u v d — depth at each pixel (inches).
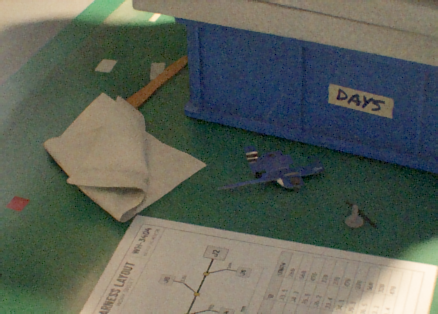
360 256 39.83
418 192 42.91
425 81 41.52
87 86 50.15
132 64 51.60
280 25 41.94
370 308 37.59
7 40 54.07
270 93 45.22
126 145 44.64
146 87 49.60
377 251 40.13
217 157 45.29
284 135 45.79
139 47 52.89
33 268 40.00
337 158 44.95
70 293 38.84
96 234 41.49
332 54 42.80
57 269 39.92
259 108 45.92
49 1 57.32
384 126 43.70
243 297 38.30
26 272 39.82
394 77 42.17
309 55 43.30
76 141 45.22
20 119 48.12
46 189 43.89
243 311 37.72
